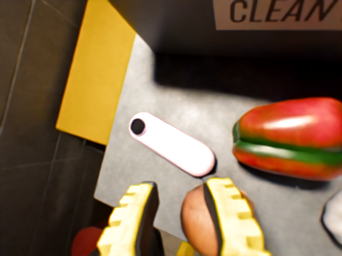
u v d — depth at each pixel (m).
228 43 0.177
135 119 0.212
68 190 0.819
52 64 0.614
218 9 0.131
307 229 0.173
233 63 0.210
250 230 0.074
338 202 0.144
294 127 0.123
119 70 0.572
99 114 0.586
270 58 0.190
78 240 0.826
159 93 0.241
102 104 0.585
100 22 0.617
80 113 0.615
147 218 0.097
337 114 0.115
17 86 0.534
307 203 0.175
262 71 0.198
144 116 0.216
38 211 0.702
